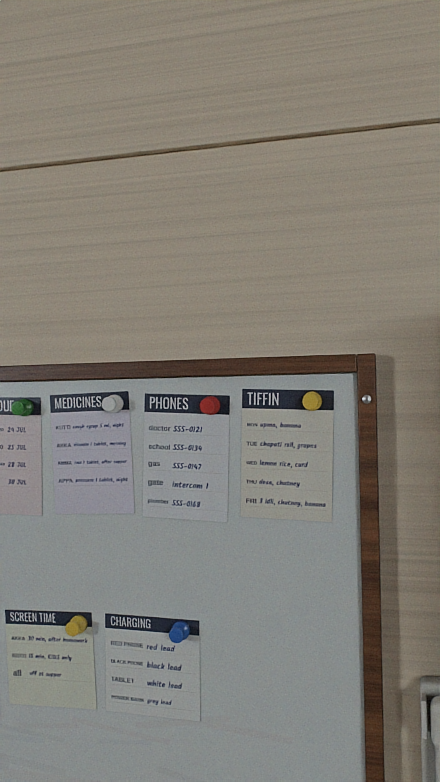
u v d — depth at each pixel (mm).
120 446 849
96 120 850
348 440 781
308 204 800
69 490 867
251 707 814
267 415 803
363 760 783
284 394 798
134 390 844
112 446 852
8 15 877
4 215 898
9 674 892
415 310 772
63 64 860
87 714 867
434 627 773
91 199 867
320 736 795
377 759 769
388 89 763
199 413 823
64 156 861
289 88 790
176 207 840
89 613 863
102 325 866
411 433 776
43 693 881
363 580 770
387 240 779
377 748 769
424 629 776
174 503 833
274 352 813
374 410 764
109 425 852
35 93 870
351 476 781
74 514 867
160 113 829
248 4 801
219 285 828
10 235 896
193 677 831
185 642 832
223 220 825
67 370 855
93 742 866
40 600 881
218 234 827
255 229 816
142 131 835
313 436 790
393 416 780
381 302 781
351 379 779
